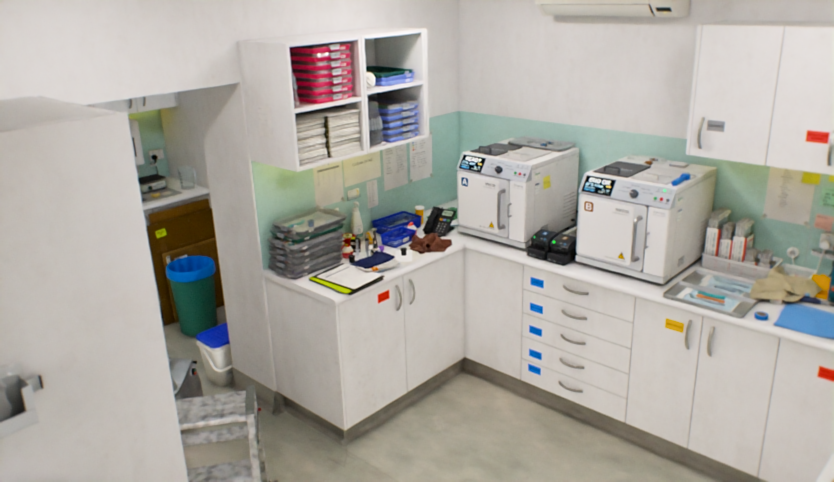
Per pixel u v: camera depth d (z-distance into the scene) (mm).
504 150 4108
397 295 3793
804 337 2952
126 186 1494
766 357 3094
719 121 3298
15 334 1391
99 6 2922
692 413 3415
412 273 3847
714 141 3338
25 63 2763
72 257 1442
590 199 3566
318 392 3783
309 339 3705
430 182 4689
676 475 3494
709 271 3619
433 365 4164
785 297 3237
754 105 3175
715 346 3242
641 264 3475
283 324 3840
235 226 3880
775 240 3586
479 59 4539
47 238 1398
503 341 4132
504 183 3898
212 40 3327
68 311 1459
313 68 3364
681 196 3370
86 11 2889
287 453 3751
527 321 3967
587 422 3926
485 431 3879
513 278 3952
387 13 4102
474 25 4495
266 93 3373
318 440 3849
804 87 3020
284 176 3795
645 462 3594
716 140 3331
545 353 3940
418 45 3843
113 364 1557
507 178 3874
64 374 1481
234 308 4133
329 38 3374
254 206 3700
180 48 3219
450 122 4711
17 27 2717
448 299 4137
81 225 1442
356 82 3575
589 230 3618
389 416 4036
